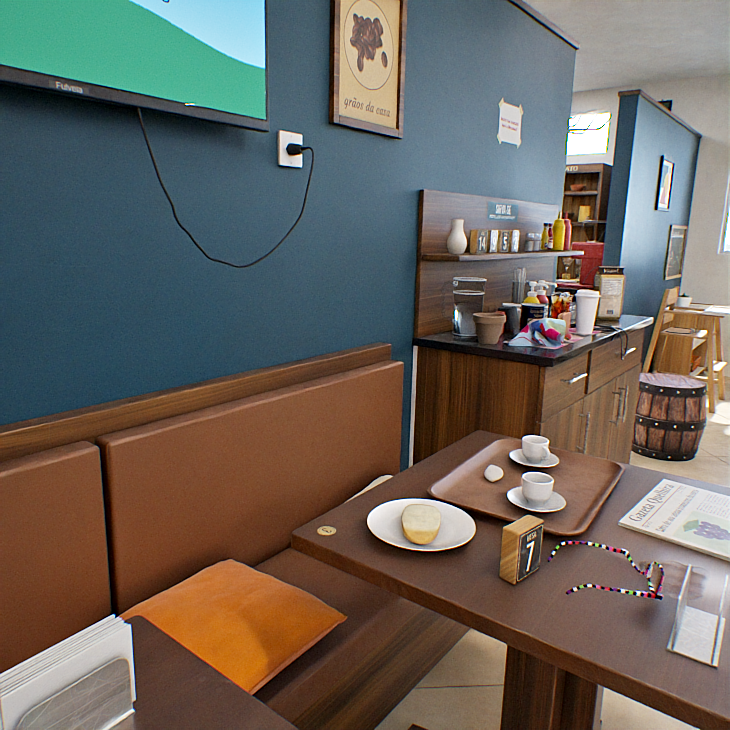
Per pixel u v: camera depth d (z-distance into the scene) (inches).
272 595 49.05
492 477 53.18
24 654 43.84
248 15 52.64
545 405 77.58
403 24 73.55
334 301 72.15
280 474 62.57
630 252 171.11
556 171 120.04
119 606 49.70
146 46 45.71
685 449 140.18
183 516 53.46
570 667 32.25
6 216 42.62
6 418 44.61
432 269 87.10
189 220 54.55
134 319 51.67
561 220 114.50
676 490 52.19
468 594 37.01
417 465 57.17
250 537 60.48
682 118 225.12
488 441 64.17
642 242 179.84
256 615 46.46
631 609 35.89
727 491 52.89
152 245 51.99
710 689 29.69
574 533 43.09
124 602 49.84
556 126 116.77
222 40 50.93
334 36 64.62
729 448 150.66
